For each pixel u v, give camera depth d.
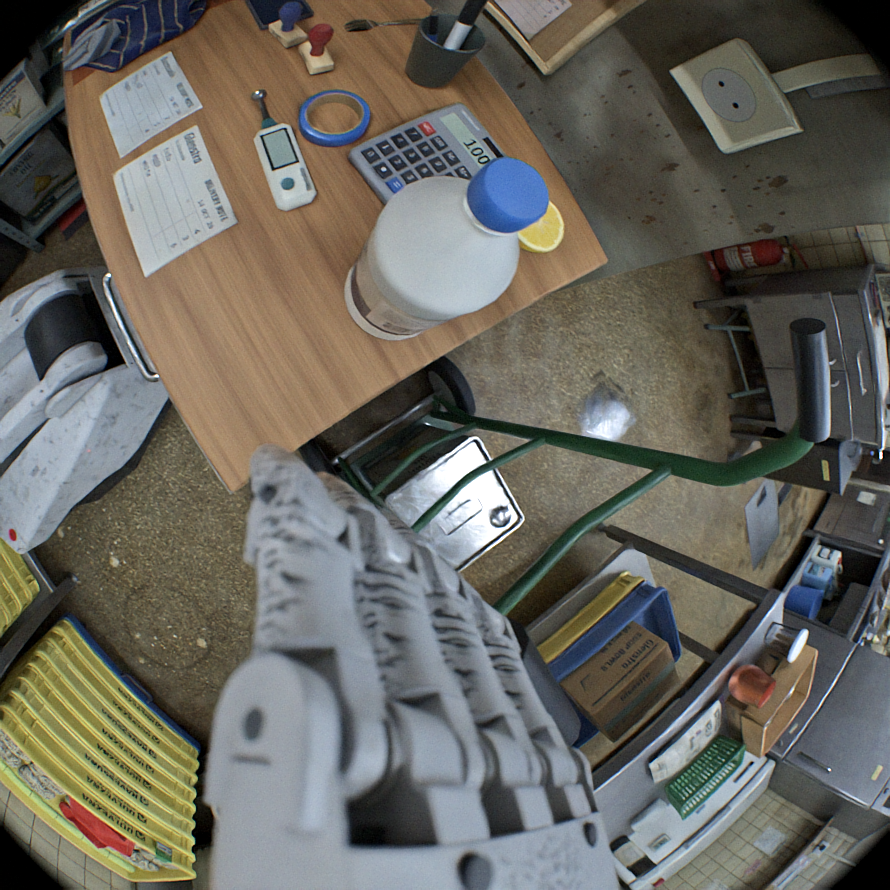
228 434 0.353
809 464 1.357
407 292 0.233
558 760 0.063
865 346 0.879
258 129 0.314
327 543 0.058
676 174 0.322
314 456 0.975
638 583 1.258
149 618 1.024
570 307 1.366
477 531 0.955
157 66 0.242
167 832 0.557
